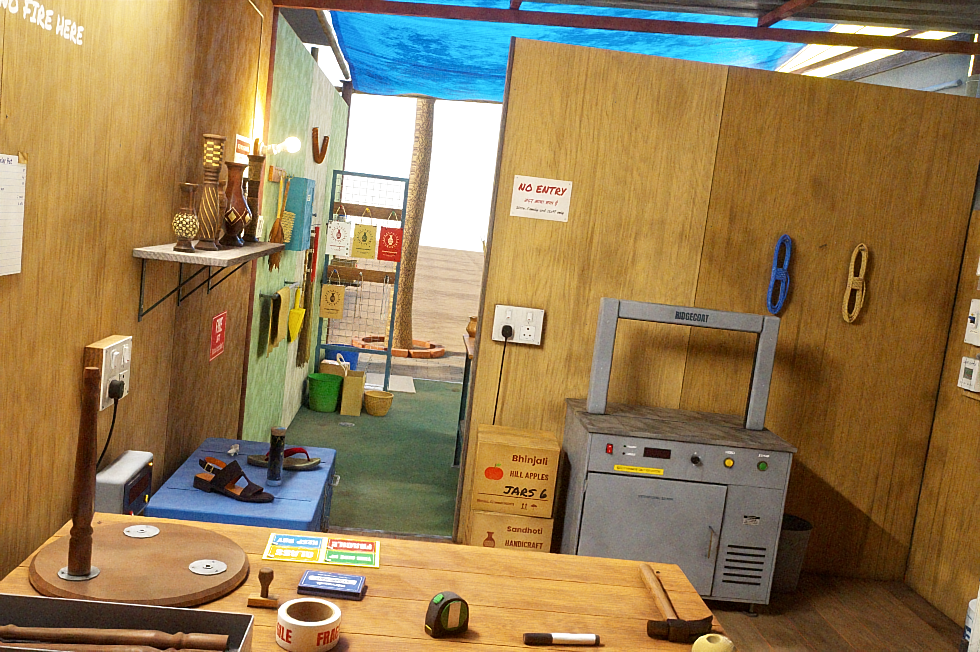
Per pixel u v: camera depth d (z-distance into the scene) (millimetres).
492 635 1566
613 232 4065
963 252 4246
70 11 1759
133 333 2382
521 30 5093
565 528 3844
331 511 4420
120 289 2238
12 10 1521
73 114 1828
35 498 1846
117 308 2231
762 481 3648
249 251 2688
